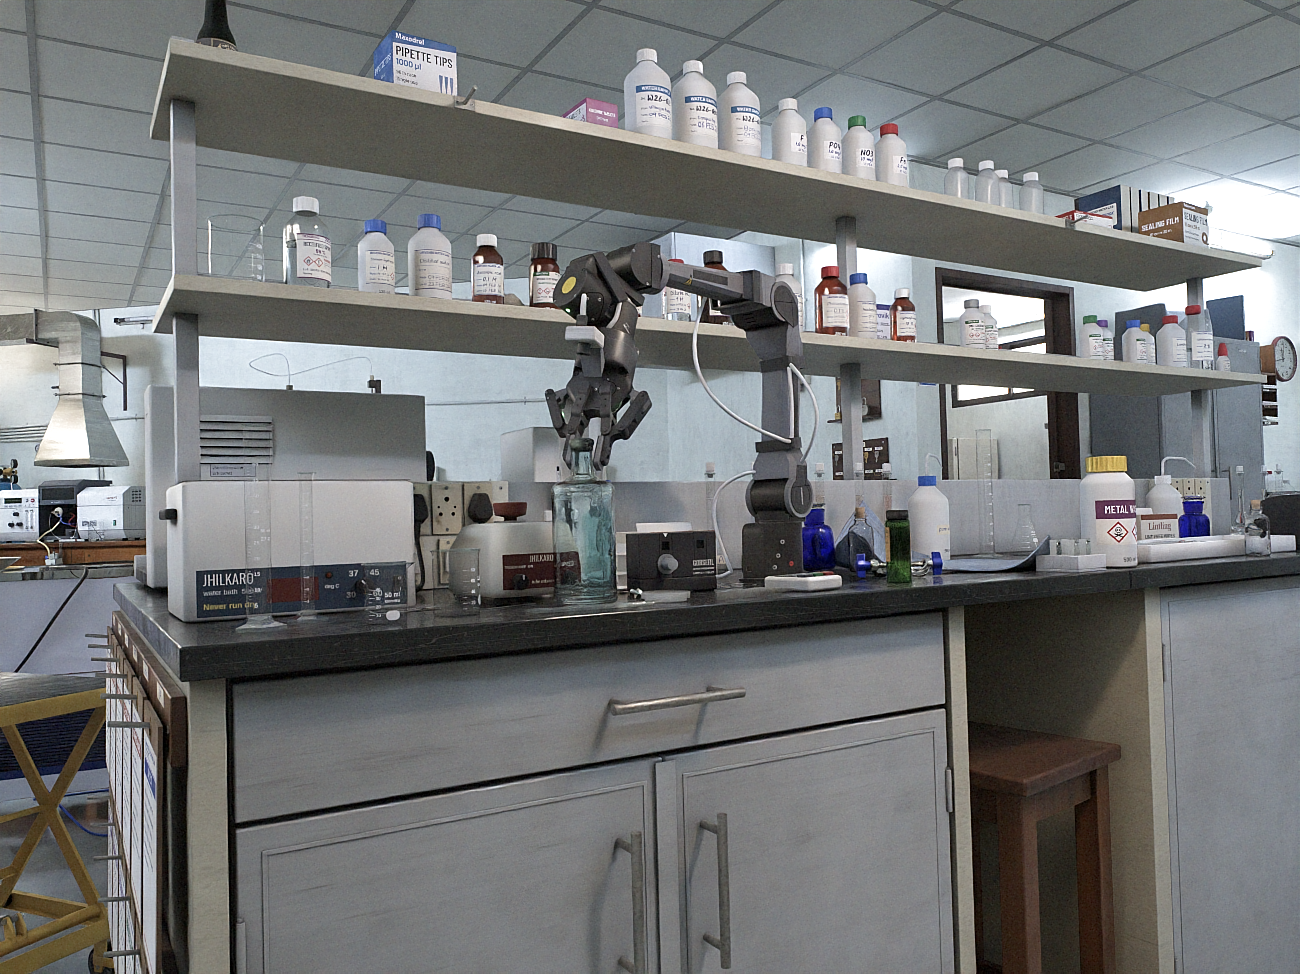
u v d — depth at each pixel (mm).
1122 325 5096
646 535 1262
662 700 1063
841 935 1232
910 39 3353
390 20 3135
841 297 1846
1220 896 1649
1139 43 3426
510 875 1013
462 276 6437
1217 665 1669
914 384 4495
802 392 5172
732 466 5715
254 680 899
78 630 3207
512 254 5937
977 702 1854
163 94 1369
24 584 3146
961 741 1346
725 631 1183
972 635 1863
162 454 1537
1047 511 2233
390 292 1413
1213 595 1670
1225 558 1727
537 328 1560
